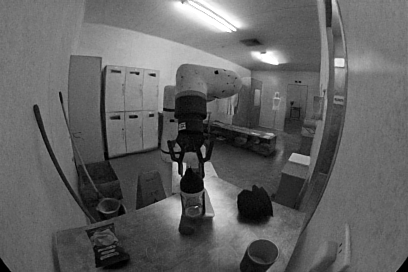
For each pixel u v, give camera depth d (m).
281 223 0.380
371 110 0.143
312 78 4.923
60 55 0.730
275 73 6.091
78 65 1.370
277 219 0.403
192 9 1.897
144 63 3.113
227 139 3.874
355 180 0.153
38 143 0.340
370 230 0.052
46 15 0.281
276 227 0.365
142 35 2.926
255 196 0.460
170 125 0.882
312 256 0.164
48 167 0.407
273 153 3.321
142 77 2.692
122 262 0.207
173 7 1.920
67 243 0.183
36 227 0.134
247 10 1.866
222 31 2.809
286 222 0.379
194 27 2.696
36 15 0.199
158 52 3.322
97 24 2.118
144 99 2.799
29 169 0.219
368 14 0.104
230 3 1.741
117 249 0.220
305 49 2.916
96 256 0.176
